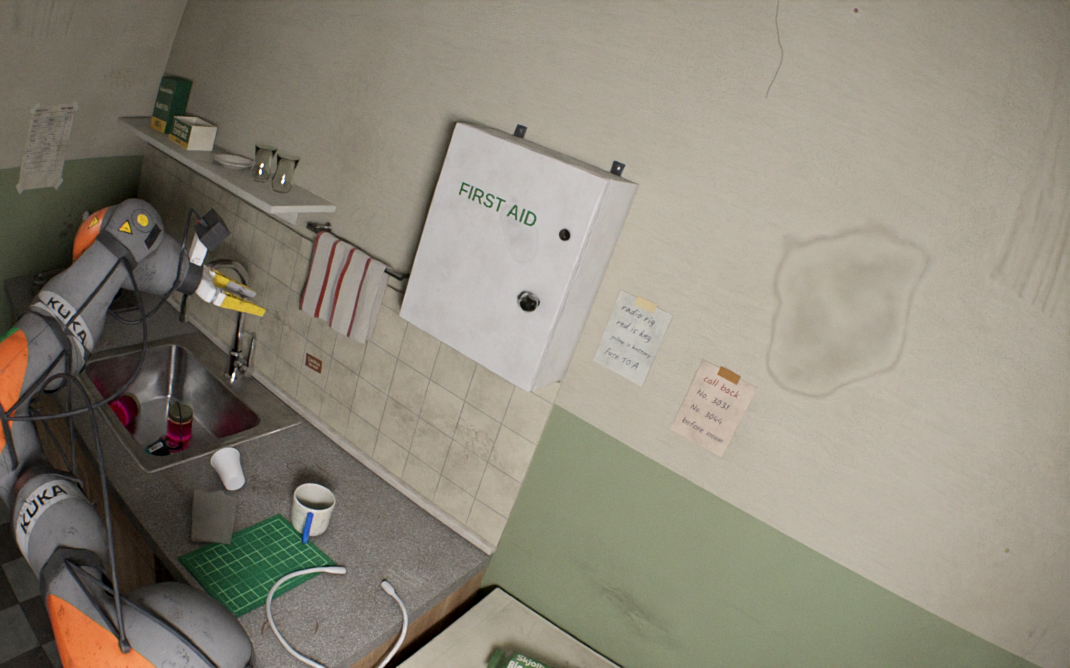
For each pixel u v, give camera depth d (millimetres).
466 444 1412
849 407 1029
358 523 1355
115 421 1298
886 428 1003
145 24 1644
